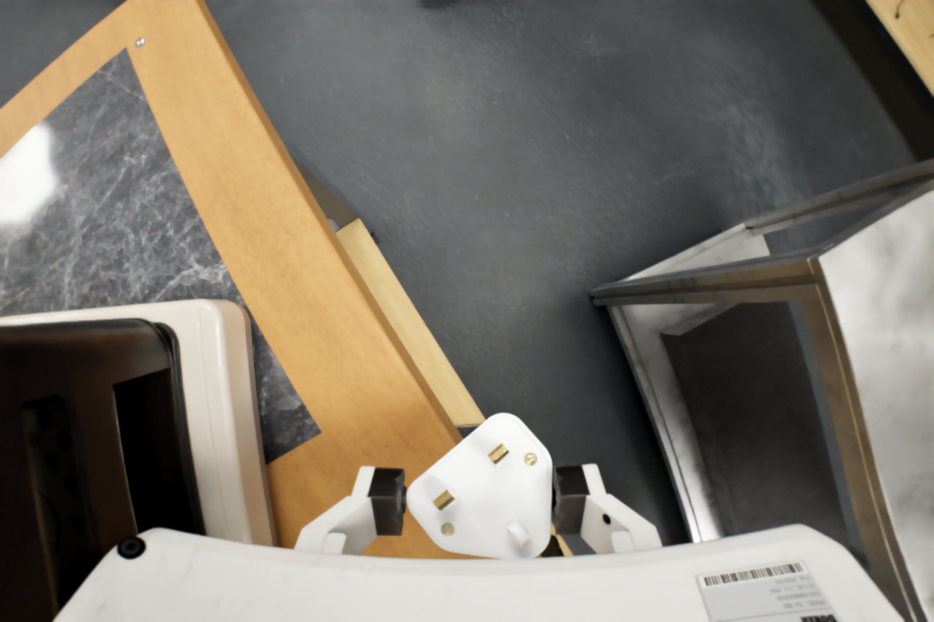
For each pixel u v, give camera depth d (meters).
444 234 1.176
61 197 0.280
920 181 0.511
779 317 0.891
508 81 1.193
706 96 1.174
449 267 1.171
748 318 0.893
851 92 1.160
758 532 0.104
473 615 0.092
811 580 0.085
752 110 1.168
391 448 0.264
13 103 0.287
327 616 0.092
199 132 0.278
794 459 0.871
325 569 0.105
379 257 0.956
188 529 0.209
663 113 1.175
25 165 0.283
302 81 1.212
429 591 0.099
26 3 1.278
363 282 0.300
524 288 1.162
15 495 0.111
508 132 1.185
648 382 1.004
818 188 1.148
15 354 0.121
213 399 0.222
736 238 1.003
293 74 1.214
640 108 1.178
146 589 0.094
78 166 0.280
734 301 0.511
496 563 0.107
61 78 0.286
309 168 0.646
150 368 0.197
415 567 0.107
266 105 1.212
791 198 1.150
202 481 0.218
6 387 0.114
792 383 0.881
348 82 1.207
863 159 1.147
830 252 0.339
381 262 0.955
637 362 1.007
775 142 1.160
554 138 1.181
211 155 0.277
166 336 0.217
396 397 0.265
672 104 1.176
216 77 0.280
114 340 0.178
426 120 1.194
